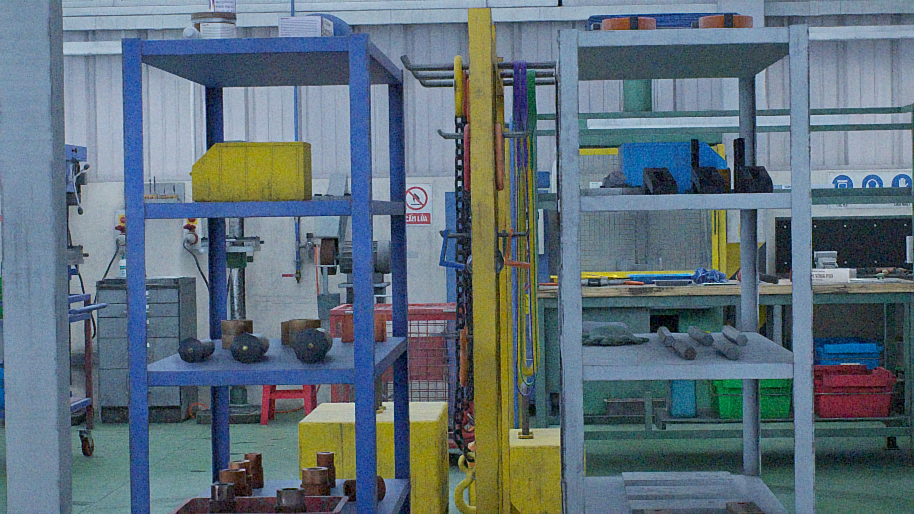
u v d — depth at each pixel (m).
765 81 12.383
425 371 10.038
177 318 11.659
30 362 2.202
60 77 2.235
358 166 4.036
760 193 4.007
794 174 3.999
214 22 4.297
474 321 5.195
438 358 10.034
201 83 4.916
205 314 12.396
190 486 8.902
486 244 5.189
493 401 5.197
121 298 11.670
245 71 4.537
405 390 5.083
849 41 12.354
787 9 12.153
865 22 12.347
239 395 11.974
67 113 12.572
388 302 12.345
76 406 9.745
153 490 8.791
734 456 9.667
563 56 4.014
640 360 4.137
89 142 12.592
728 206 4.010
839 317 12.229
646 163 4.594
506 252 5.297
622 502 4.606
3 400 9.474
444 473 7.478
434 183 12.317
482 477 5.202
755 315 5.041
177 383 4.065
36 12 2.194
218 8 4.457
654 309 11.348
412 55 12.494
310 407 11.491
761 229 11.313
